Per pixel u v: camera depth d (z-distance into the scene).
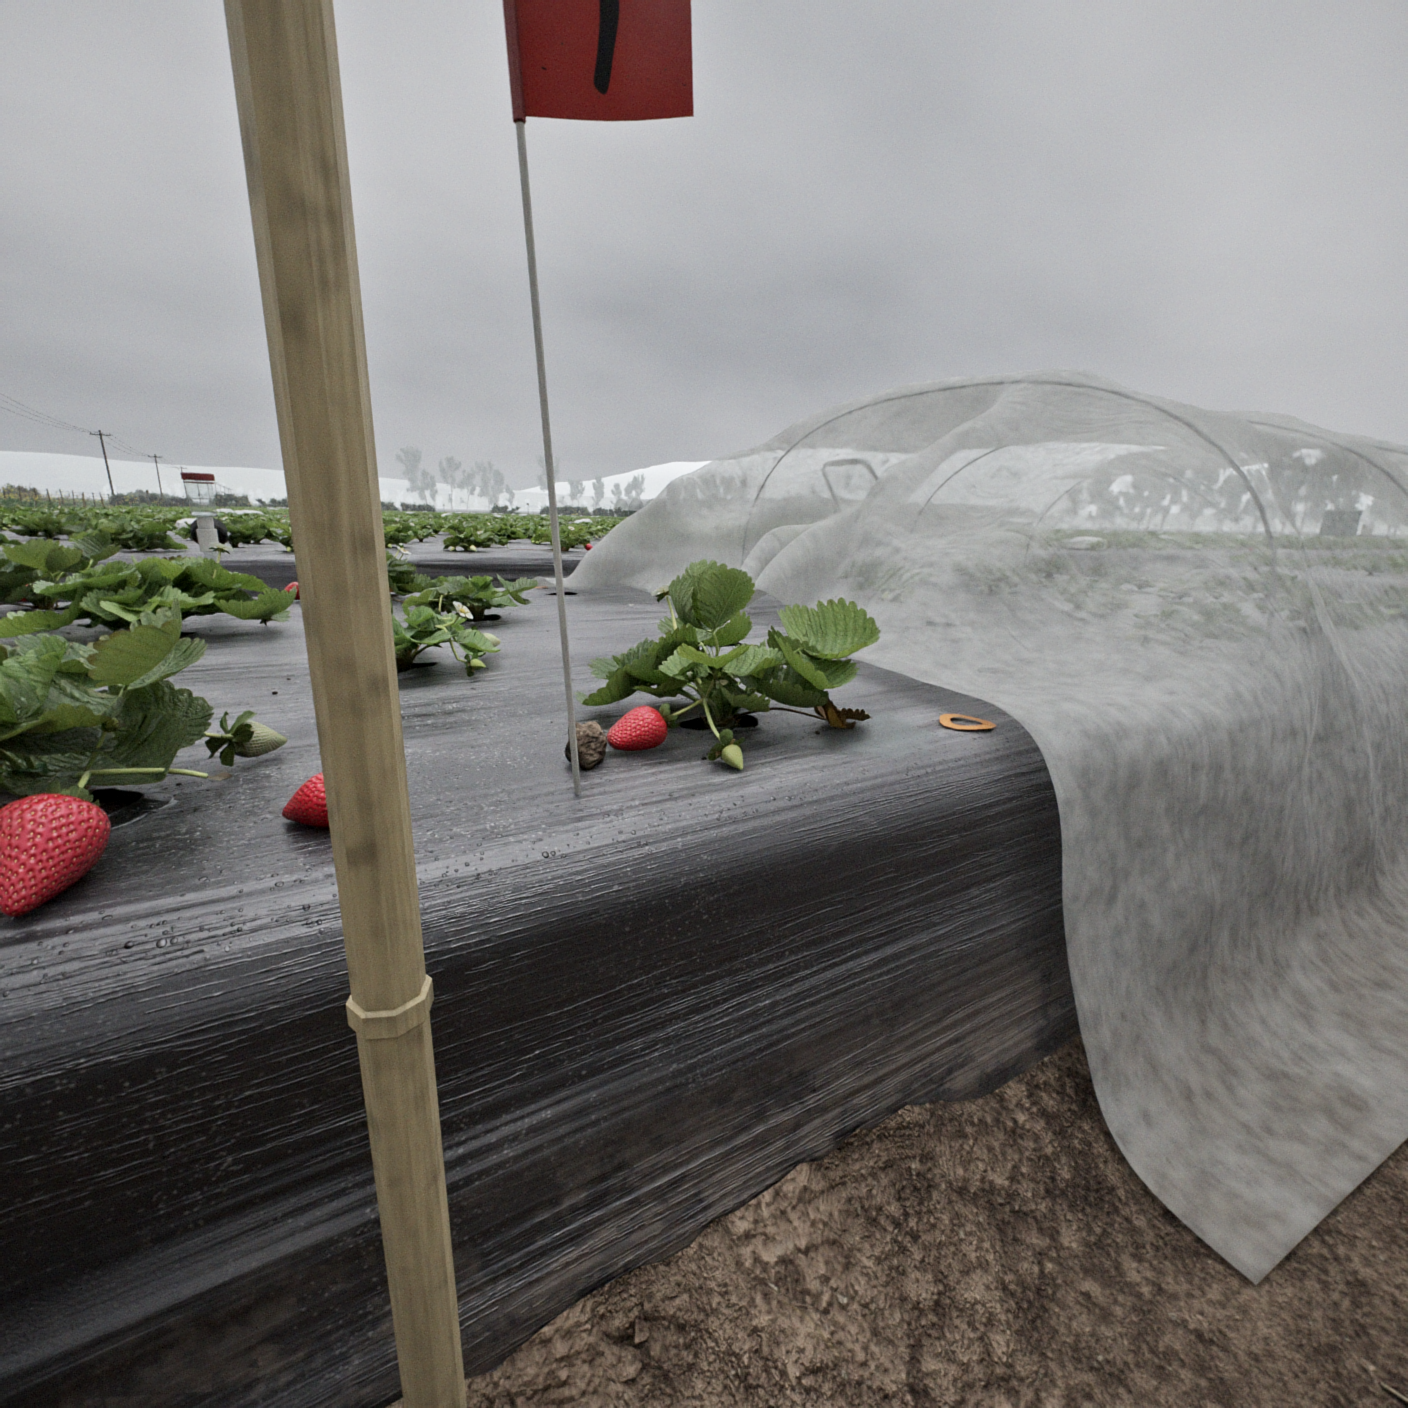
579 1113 0.361
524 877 0.361
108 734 0.374
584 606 1.323
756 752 0.530
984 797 0.532
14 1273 0.255
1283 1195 0.497
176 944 0.291
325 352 0.102
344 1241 0.301
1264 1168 0.518
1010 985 0.538
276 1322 0.289
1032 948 0.553
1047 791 0.570
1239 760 0.747
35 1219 0.259
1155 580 5.752
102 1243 0.268
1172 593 1.763
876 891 0.476
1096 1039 0.575
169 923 0.297
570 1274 0.346
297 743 0.523
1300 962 0.720
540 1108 0.353
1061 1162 0.493
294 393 0.103
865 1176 0.430
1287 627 1.336
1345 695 0.904
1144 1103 0.547
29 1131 0.256
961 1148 0.466
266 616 0.926
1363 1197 0.497
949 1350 0.384
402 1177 0.145
